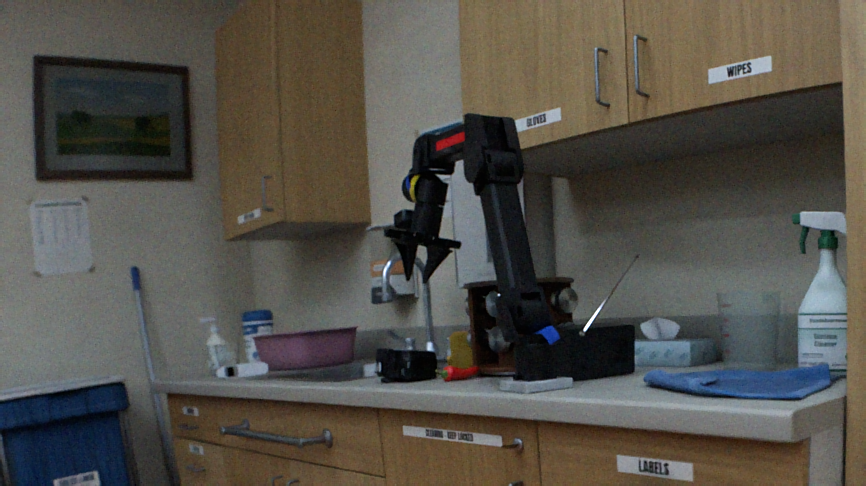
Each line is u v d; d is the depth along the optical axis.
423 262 2.178
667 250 1.646
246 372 1.993
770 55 1.061
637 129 1.288
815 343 1.184
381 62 2.115
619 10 1.200
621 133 1.315
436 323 2.199
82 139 2.240
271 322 2.378
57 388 1.997
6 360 2.167
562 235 1.822
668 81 1.179
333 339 2.160
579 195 1.761
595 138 1.346
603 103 1.246
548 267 1.839
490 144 1.164
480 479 1.278
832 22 0.991
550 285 1.465
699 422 0.927
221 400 1.931
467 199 1.858
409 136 2.101
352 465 1.540
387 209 2.236
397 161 2.159
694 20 1.121
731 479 0.964
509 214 1.149
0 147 2.016
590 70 1.268
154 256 2.558
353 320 2.480
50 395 1.989
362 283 2.401
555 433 1.141
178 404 2.171
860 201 0.893
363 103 2.199
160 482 2.700
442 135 1.235
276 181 2.022
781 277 1.494
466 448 1.284
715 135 1.356
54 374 2.316
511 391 1.164
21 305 2.183
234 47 2.060
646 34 1.181
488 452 1.249
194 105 2.567
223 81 2.141
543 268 1.825
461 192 1.866
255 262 2.868
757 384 1.094
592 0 1.228
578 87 1.293
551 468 1.164
